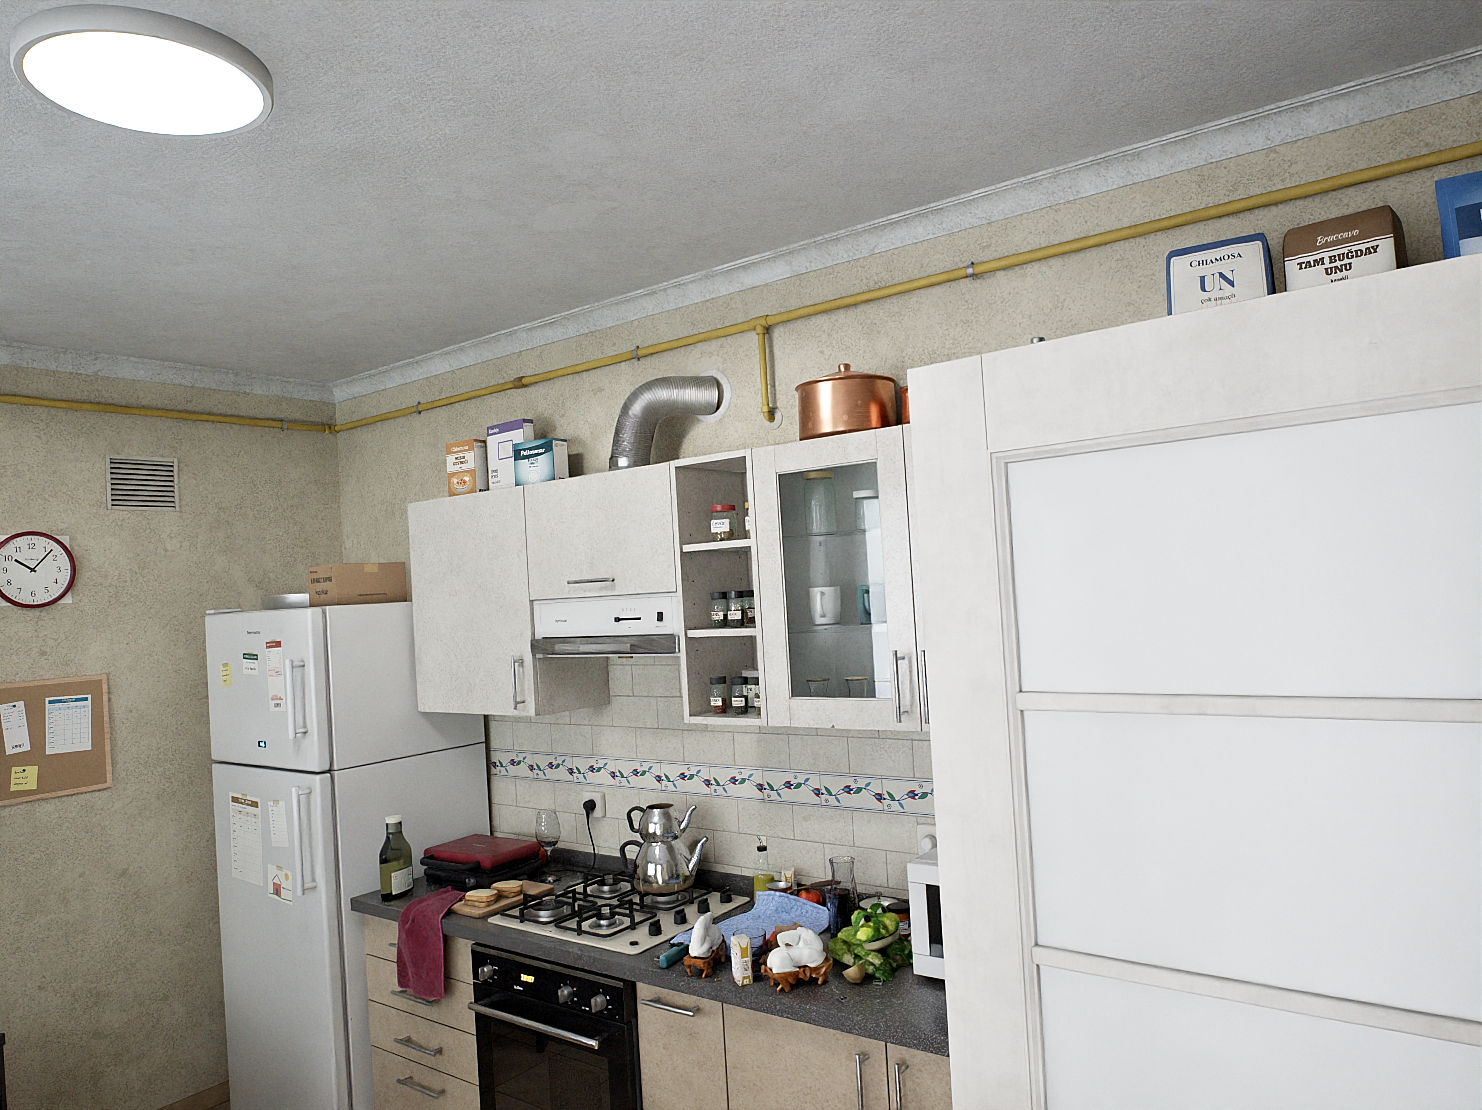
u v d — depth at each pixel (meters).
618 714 3.403
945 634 1.406
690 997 2.475
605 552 2.971
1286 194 2.156
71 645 3.496
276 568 4.112
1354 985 1.111
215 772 3.617
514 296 3.222
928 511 1.420
